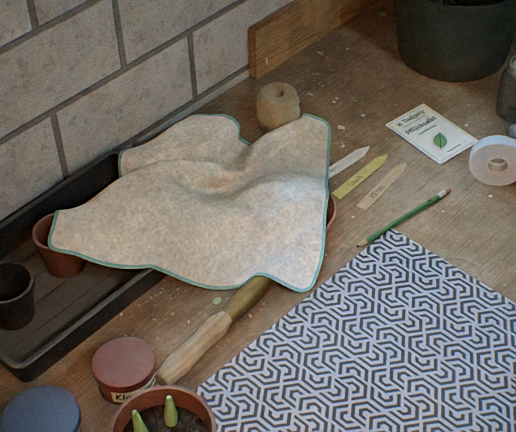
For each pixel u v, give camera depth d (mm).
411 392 1188
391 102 1576
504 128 1526
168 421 1056
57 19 1279
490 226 1380
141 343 1195
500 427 1152
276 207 1345
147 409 1086
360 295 1296
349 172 1463
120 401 1176
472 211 1402
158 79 1478
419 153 1490
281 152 1493
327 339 1247
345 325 1262
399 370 1211
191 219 1321
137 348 1189
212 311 1284
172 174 1388
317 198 1361
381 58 1657
